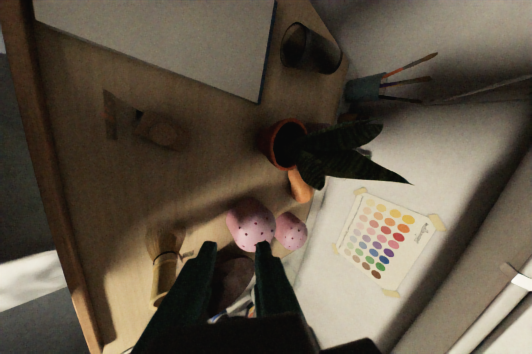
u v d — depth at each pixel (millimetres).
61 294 634
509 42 238
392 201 391
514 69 235
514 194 213
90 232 154
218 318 328
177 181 202
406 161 367
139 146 162
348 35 498
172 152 187
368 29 442
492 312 153
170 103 169
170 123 160
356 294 461
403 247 364
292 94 295
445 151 308
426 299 323
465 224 280
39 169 113
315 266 608
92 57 120
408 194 362
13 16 87
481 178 265
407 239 358
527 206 182
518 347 134
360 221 460
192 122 192
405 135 369
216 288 314
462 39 284
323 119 400
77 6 101
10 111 151
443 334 223
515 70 234
